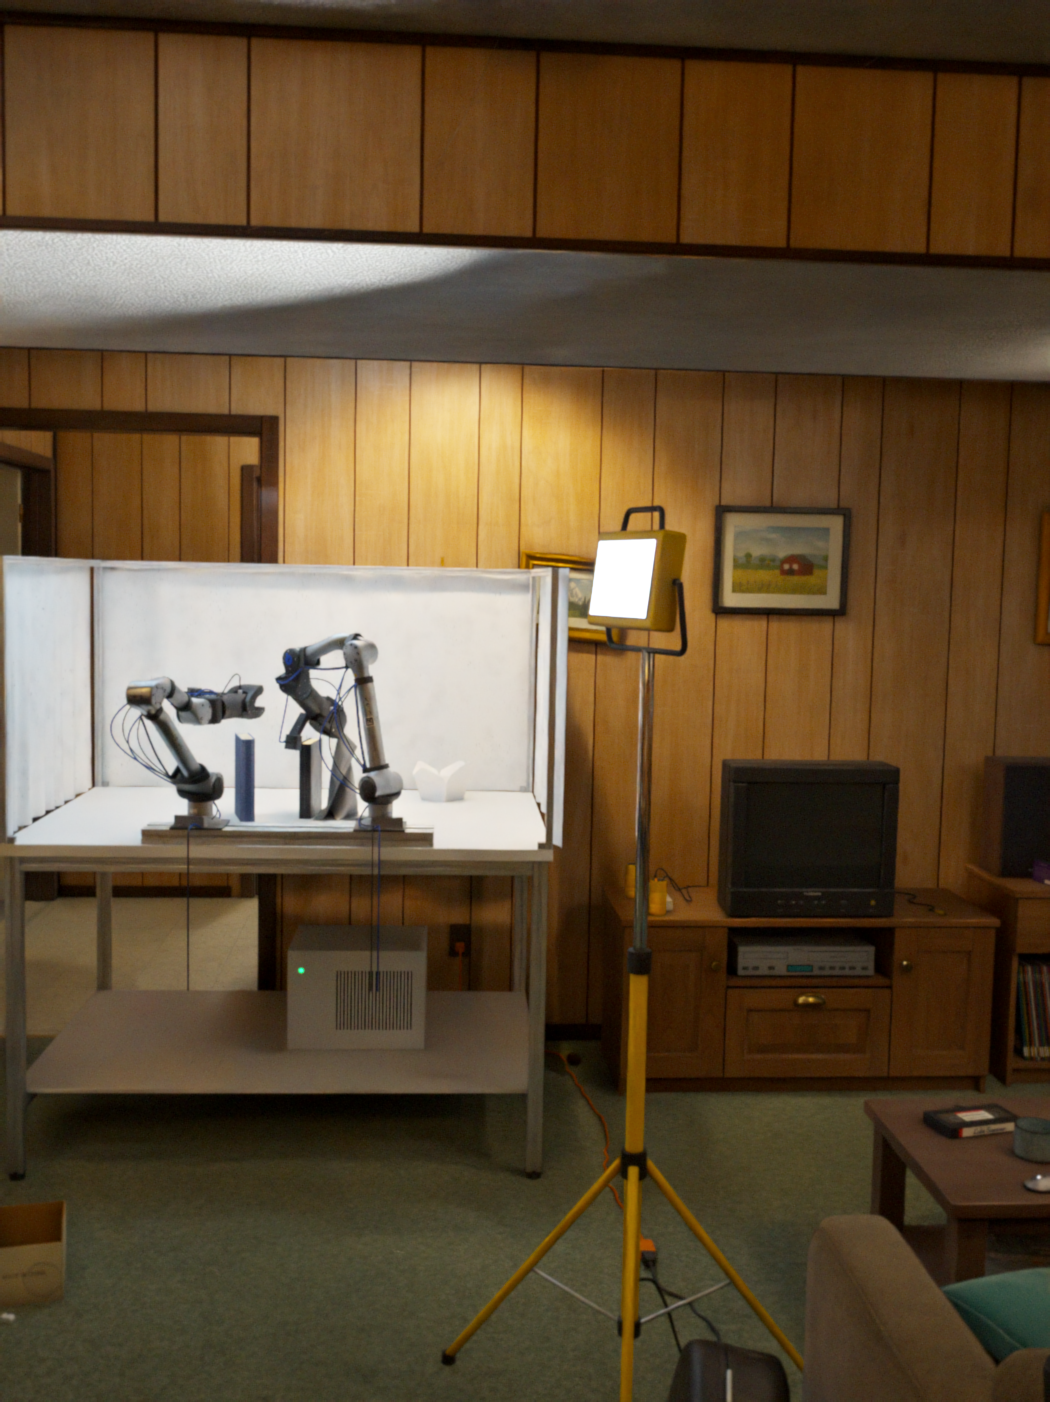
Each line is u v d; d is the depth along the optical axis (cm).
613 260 232.7
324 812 409.8
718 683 485.4
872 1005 441.3
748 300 263.3
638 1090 257.5
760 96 225.8
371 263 238.9
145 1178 372.7
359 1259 331.1
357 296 267.5
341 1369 285.1
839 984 441.8
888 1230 218.6
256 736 462.6
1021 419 485.8
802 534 481.9
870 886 440.3
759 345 312.9
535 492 475.0
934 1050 445.0
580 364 346.1
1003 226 230.6
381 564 473.0
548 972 489.5
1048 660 493.9
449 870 368.6
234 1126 408.9
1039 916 448.9
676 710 485.1
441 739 465.7
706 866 490.7
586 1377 284.2
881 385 481.0
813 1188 375.4
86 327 308.3
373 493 470.8
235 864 366.2
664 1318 307.6
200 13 214.4
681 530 479.9
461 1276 324.1
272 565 454.5
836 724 489.9
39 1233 328.3
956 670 491.6
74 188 218.8
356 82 220.7
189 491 677.8
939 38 217.9
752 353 324.0
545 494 475.3
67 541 675.4
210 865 365.9
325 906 481.5
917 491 485.1
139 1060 394.5
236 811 408.1
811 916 441.1
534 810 430.0
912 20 211.2
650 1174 261.3
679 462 477.9
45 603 407.1
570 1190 370.9
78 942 606.4
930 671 490.9
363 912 482.7
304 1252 333.9
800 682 487.7
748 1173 384.0
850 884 439.5
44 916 650.4
